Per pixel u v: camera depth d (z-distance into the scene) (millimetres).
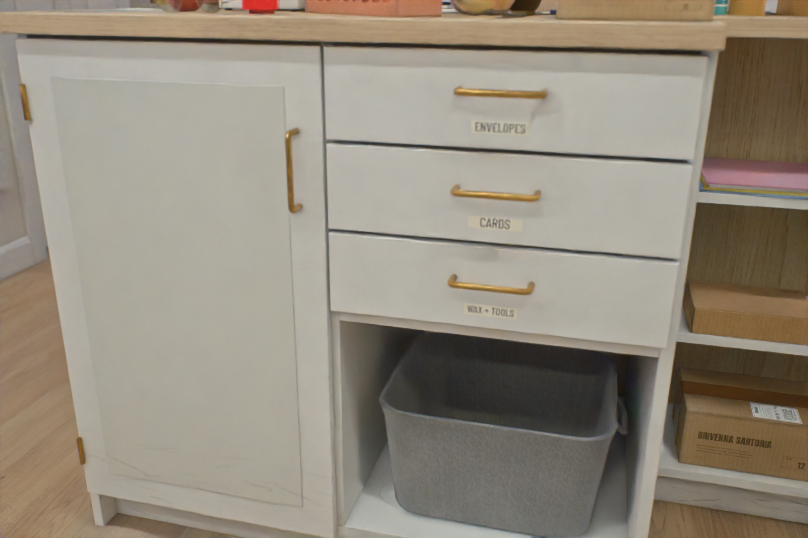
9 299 2304
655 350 962
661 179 874
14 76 2432
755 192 1150
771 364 1474
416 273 993
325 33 907
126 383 1182
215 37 945
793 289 1416
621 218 900
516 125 896
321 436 1120
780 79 1306
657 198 882
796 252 1393
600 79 855
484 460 1129
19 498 1402
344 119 949
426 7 938
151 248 1086
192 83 985
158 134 1022
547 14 1068
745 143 1354
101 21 977
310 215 1005
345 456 1159
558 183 906
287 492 1170
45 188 1101
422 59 899
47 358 1937
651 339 940
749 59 1308
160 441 1203
